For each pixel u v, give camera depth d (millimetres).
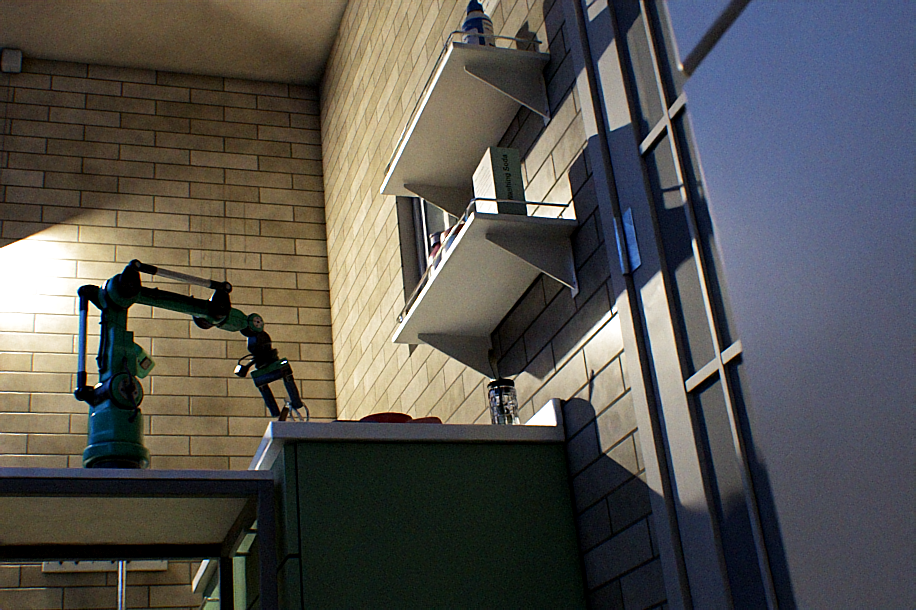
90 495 1695
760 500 1410
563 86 2006
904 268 347
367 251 3303
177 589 3198
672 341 1617
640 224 1725
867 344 362
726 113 448
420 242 2976
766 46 423
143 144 3791
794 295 400
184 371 3488
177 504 1861
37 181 3614
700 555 1518
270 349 2269
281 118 4005
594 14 1914
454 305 2152
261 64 3963
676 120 1654
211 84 3978
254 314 2265
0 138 3640
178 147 3826
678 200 1639
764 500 1402
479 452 1875
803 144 399
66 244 3551
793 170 404
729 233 442
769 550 1386
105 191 3672
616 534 1736
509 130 2250
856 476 364
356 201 3462
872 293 360
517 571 1804
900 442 345
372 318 3212
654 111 1720
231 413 3475
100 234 3601
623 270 1742
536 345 2070
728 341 1497
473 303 2152
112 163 3724
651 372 1671
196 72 3967
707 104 462
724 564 1477
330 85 3911
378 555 1746
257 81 4043
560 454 1919
